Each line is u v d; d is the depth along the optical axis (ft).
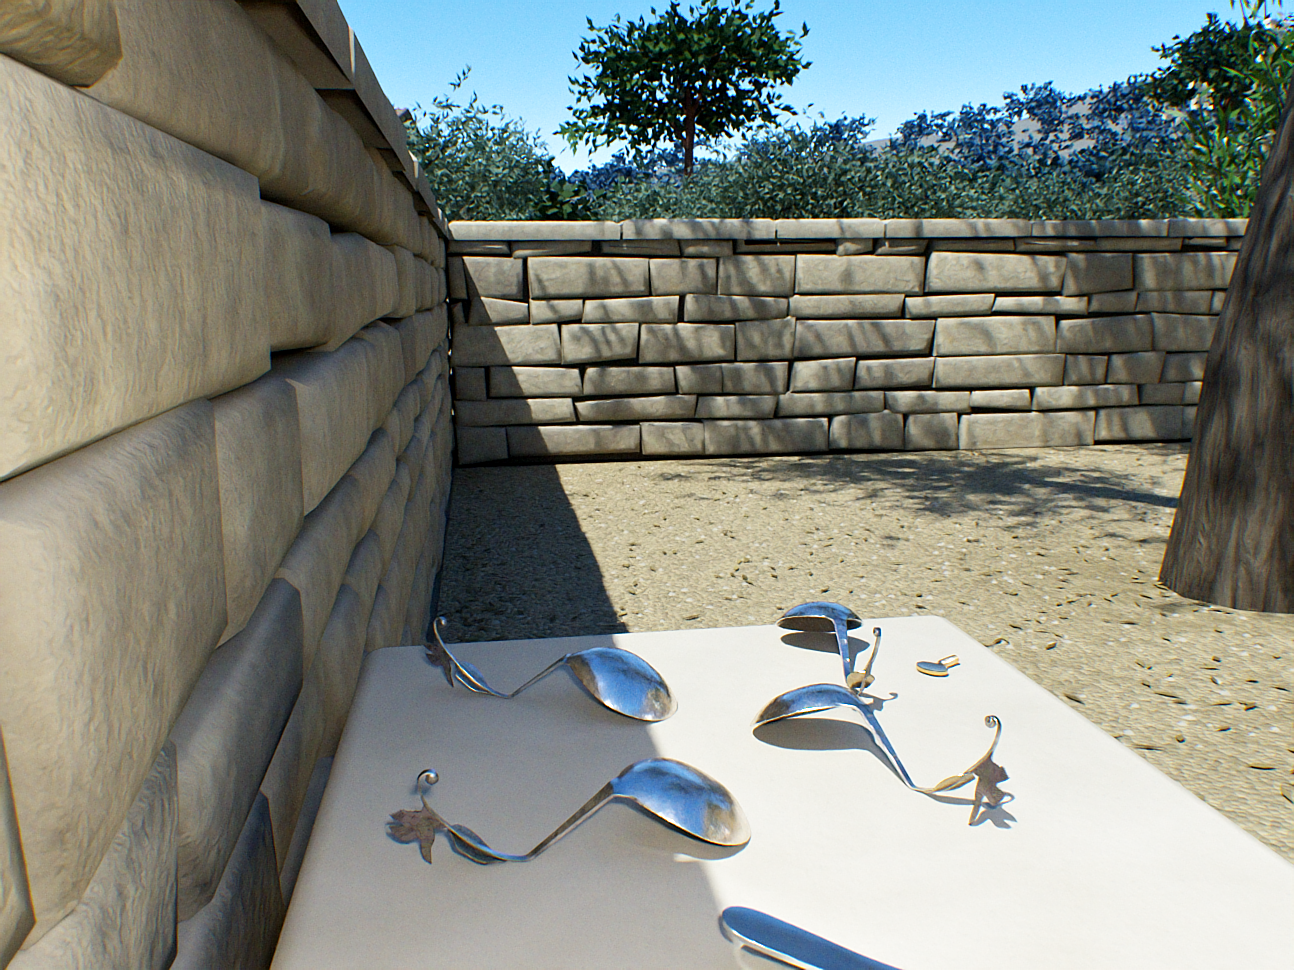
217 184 1.698
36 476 1.091
